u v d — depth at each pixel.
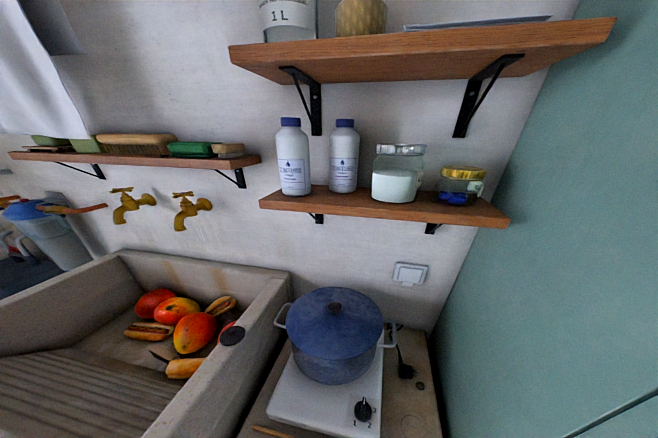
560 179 0.291
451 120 0.410
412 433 0.487
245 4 0.383
